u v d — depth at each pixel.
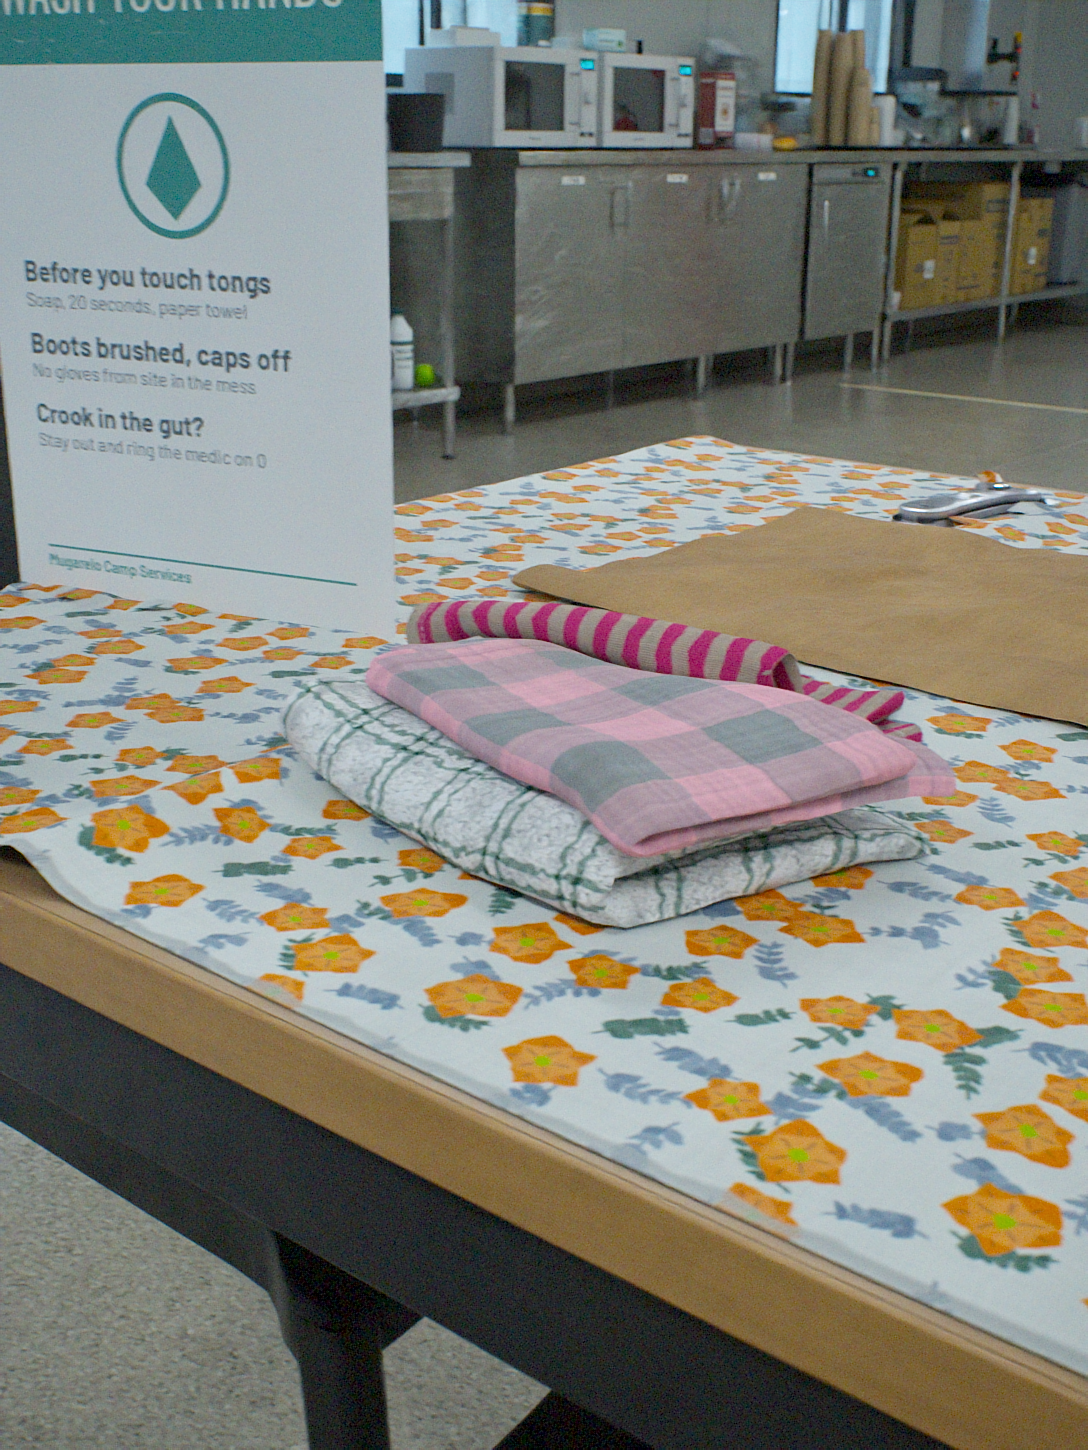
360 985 0.446
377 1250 0.441
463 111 5.413
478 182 5.427
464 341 5.630
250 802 0.554
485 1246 0.412
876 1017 0.432
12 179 0.766
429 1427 1.319
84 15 0.725
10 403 0.804
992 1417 0.316
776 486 1.091
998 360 7.744
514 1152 0.383
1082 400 6.572
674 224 6.010
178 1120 0.486
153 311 0.755
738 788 0.469
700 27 6.802
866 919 0.486
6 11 0.741
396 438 5.616
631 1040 0.420
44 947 0.492
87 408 0.786
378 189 0.691
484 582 0.850
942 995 0.443
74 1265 1.503
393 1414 1.332
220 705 0.664
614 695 0.541
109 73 0.728
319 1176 0.449
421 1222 0.426
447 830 0.509
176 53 0.712
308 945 0.468
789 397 6.582
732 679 0.573
